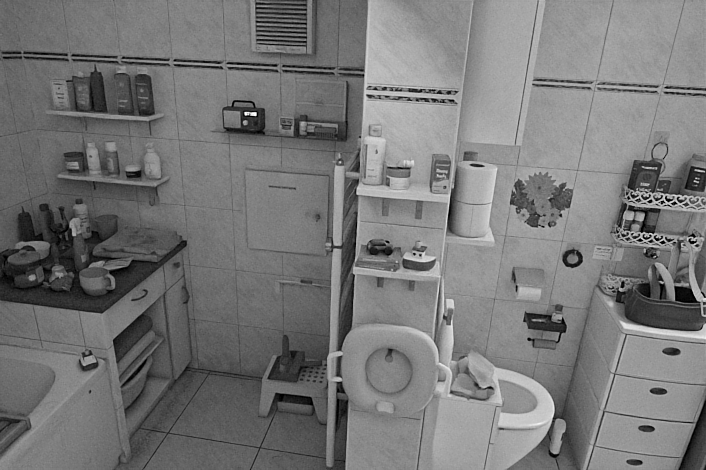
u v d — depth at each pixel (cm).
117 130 232.7
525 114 122.0
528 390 204.3
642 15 183.1
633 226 200.5
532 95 198.9
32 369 189.5
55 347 195.6
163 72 219.3
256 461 217.9
